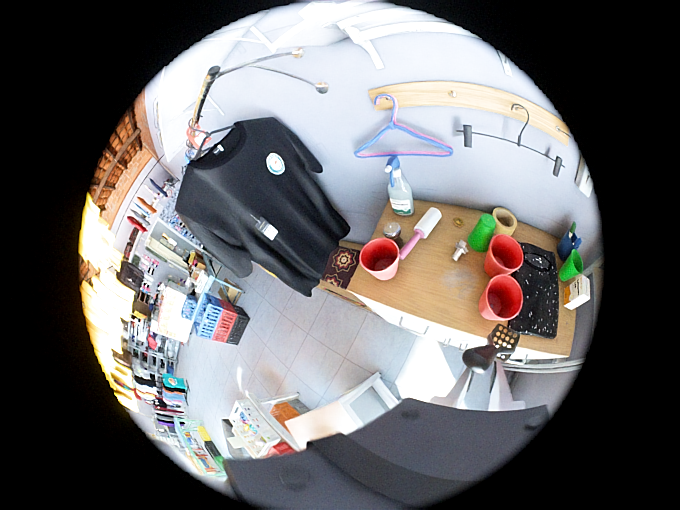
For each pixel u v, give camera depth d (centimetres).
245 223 43.2
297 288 69.3
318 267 75.6
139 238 168.6
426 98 20.9
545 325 14.8
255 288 209.2
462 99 15.7
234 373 151.5
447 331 38.3
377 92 25.0
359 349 116.0
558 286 15.1
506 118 11.7
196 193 28.5
